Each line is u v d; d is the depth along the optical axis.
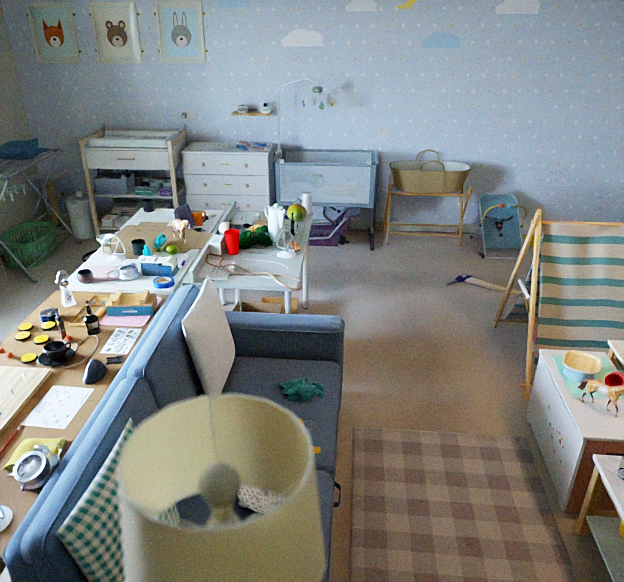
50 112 5.655
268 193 5.382
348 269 5.019
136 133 5.527
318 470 2.303
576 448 2.507
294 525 0.727
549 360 2.932
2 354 2.487
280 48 5.156
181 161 5.470
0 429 2.025
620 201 5.471
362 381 3.560
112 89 5.485
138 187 5.499
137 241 3.446
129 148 5.175
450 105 5.229
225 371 2.666
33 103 5.631
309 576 0.790
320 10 4.978
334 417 2.568
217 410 0.910
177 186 5.662
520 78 5.062
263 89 5.337
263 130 5.515
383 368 3.682
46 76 5.494
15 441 1.996
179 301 2.666
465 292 4.611
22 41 5.366
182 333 2.506
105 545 1.573
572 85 5.045
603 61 4.931
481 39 4.951
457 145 5.389
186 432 0.915
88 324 2.589
